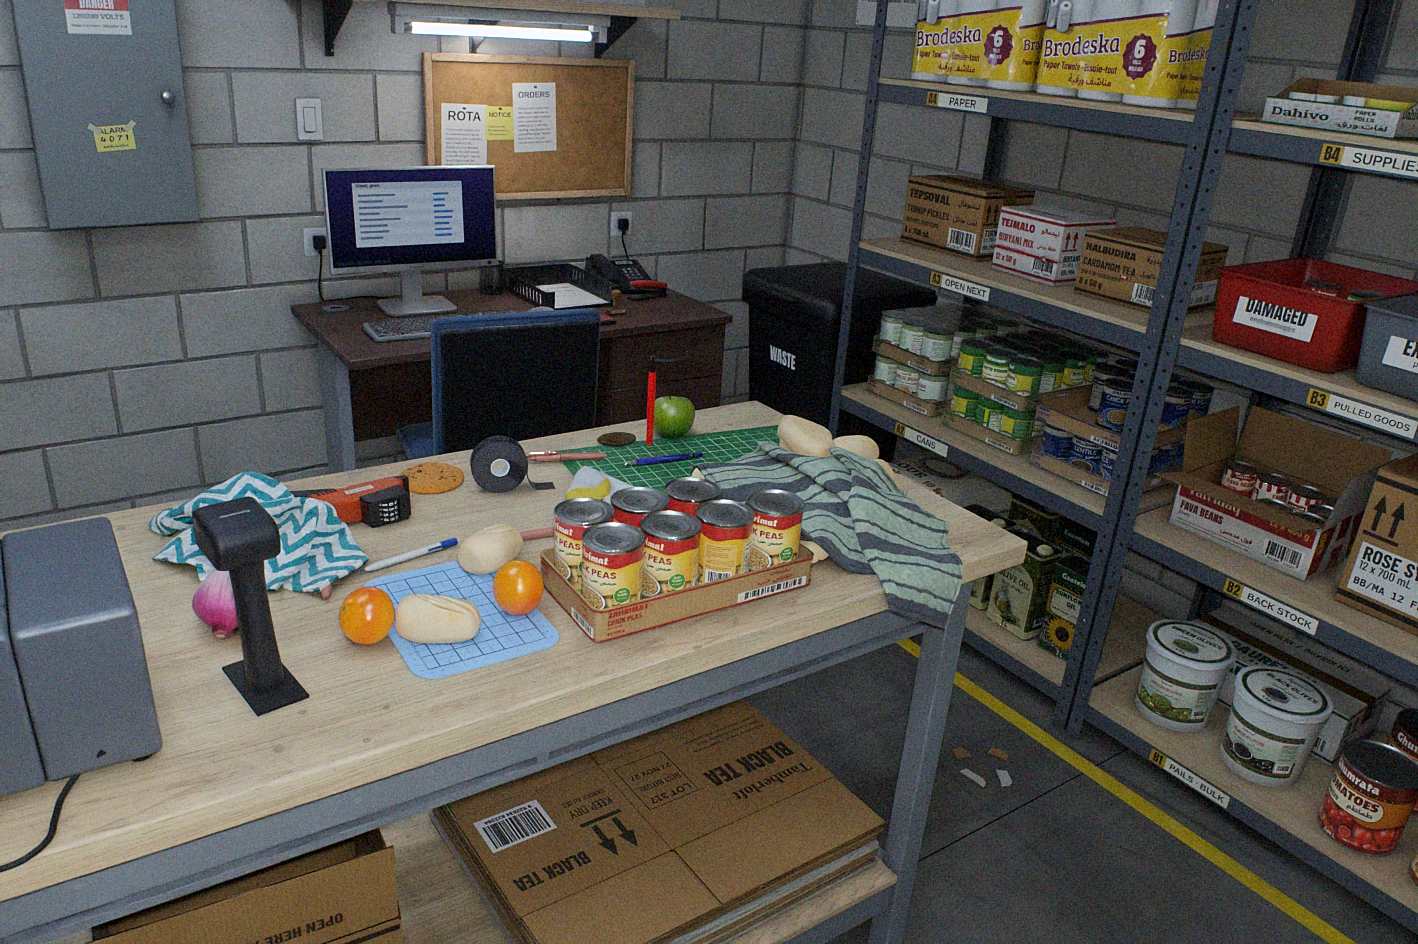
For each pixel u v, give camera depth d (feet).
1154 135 6.902
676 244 12.306
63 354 9.050
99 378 9.292
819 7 11.949
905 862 5.774
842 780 7.740
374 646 3.820
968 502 9.952
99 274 8.984
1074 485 8.213
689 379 10.687
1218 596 9.023
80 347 9.109
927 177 9.399
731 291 13.028
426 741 3.382
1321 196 7.628
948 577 4.639
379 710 3.473
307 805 3.435
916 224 9.459
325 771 3.202
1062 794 7.729
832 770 7.839
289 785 3.146
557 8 9.444
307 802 3.208
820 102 12.230
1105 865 7.062
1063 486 8.180
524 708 3.568
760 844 5.484
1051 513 9.511
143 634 3.785
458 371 8.111
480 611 4.078
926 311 9.996
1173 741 7.767
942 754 8.093
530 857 5.292
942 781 7.794
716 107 11.918
